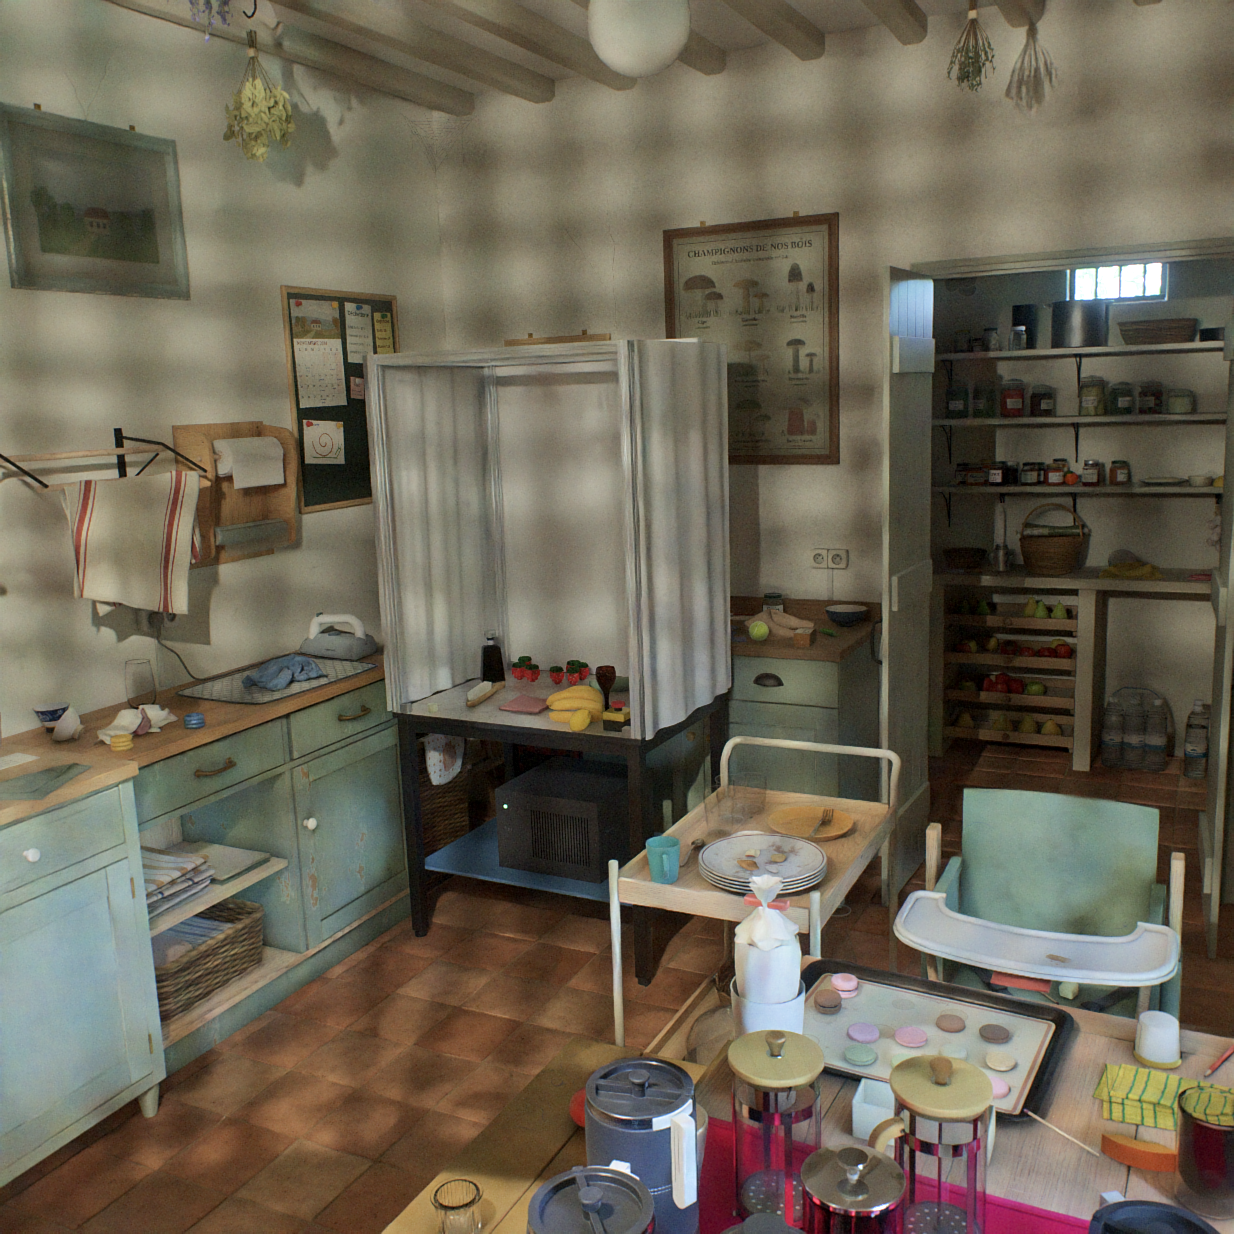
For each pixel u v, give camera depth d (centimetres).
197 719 314.8
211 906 358.5
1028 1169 147.3
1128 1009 220.4
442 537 396.8
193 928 349.2
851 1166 117.3
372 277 443.4
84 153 328.8
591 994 347.5
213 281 373.9
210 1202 262.2
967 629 577.5
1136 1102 158.8
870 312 410.0
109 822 276.0
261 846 354.6
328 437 424.2
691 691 361.9
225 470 365.3
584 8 339.7
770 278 422.4
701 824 271.6
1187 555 529.3
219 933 331.3
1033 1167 147.6
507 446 417.6
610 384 394.5
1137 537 537.0
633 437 323.0
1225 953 358.3
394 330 455.0
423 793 413.4
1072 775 523.8
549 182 454.1
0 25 305.6
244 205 384.1
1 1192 268.3
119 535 305.6
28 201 314.2
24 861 256.5
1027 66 375.4
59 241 323.1
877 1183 117.5
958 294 552.4
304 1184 267.2
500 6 350.2
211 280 373.1
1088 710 523.0
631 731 337.1
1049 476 529.3
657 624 340.8
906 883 416.6
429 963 370.3
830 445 422.8
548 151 452.1
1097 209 373.8
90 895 272.7
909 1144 129.6
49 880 262.8
